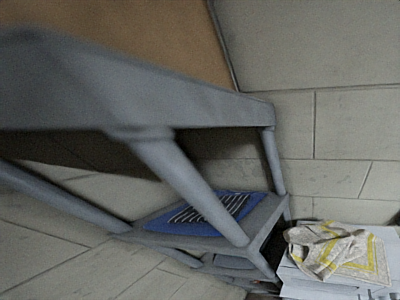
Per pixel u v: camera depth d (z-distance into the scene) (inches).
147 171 17.92
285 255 18.19
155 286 20.64
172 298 23.37
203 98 6.74
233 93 8.64
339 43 10.48
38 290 11.94
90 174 13.70
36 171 11.17
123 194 16.10
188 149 19.88
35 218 11.39
